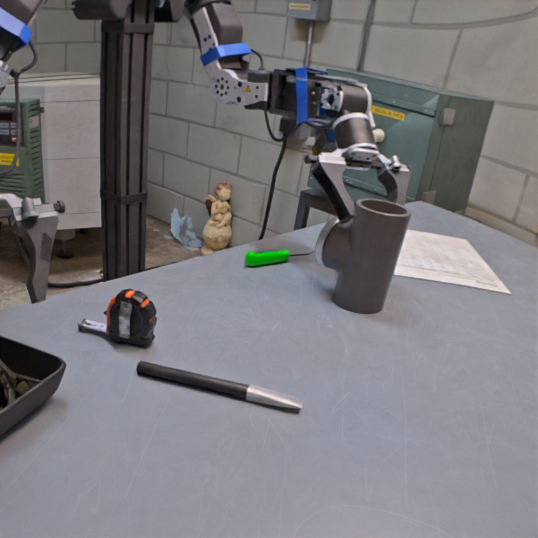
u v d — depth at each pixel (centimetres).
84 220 231.8
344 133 72.4
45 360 54.4
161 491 45.9
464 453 53.0
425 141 130.6
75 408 54.4
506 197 176.6
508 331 76.3
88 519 42.9
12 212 50.2
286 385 60.5
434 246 103.1
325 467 49.9
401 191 74.0
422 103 126.1
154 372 59.0
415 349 69.3
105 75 83.2
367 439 53.7
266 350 66.5
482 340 73.0
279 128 227.3
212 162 279.2
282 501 46.0
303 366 64.0
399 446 53.1
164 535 42.2
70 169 216.4
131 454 49.4
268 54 225.8
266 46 224.5
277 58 223.7
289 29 211.7
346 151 72.6
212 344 66.8
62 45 284.0
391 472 50.0
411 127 131.7
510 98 161.1
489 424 57.2
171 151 299.3
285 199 253.2
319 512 45.3
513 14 155.3
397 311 78.1
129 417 53.8
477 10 160.4
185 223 285.0
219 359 64.0
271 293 80.1
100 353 63.2
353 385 61.4
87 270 261.4
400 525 44.8
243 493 46.4
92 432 51.6
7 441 49.7
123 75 80.1
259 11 217.9
